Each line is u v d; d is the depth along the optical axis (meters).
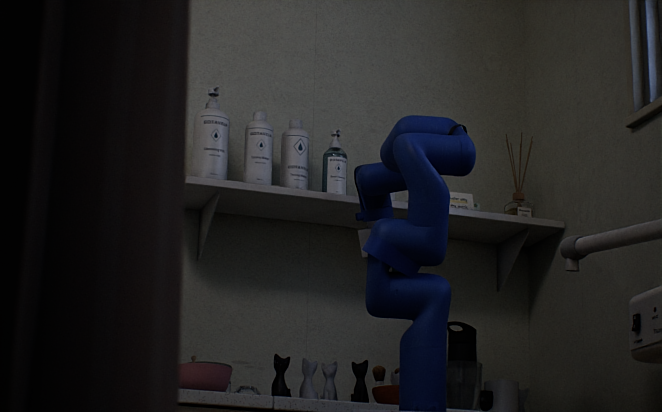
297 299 3.553
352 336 3.574
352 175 3.695
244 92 3.658
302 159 3.502
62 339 0.631
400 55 3.838
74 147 0.657
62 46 0.687
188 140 3.572
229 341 3.466
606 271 3.376
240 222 3.558
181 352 3.419
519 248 3.638
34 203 0.602
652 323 2.459
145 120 0.630
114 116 0.637
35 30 0.648
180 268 0.674
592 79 3.558
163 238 0.633
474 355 3.426
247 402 2.974
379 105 3.776
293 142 3.508
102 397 0.598
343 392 3.526
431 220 2.831
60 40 0.656
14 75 0.682
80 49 0.675
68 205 0.650
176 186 0.662
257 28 3.719
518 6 4.007
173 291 0.651
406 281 2.833
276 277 3.550
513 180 3.848
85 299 0.621
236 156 3.603
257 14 3.731
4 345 0.615
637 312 2.513
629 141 3.341
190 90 3.610
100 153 0.636
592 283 3.436
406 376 2.793
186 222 3.512
